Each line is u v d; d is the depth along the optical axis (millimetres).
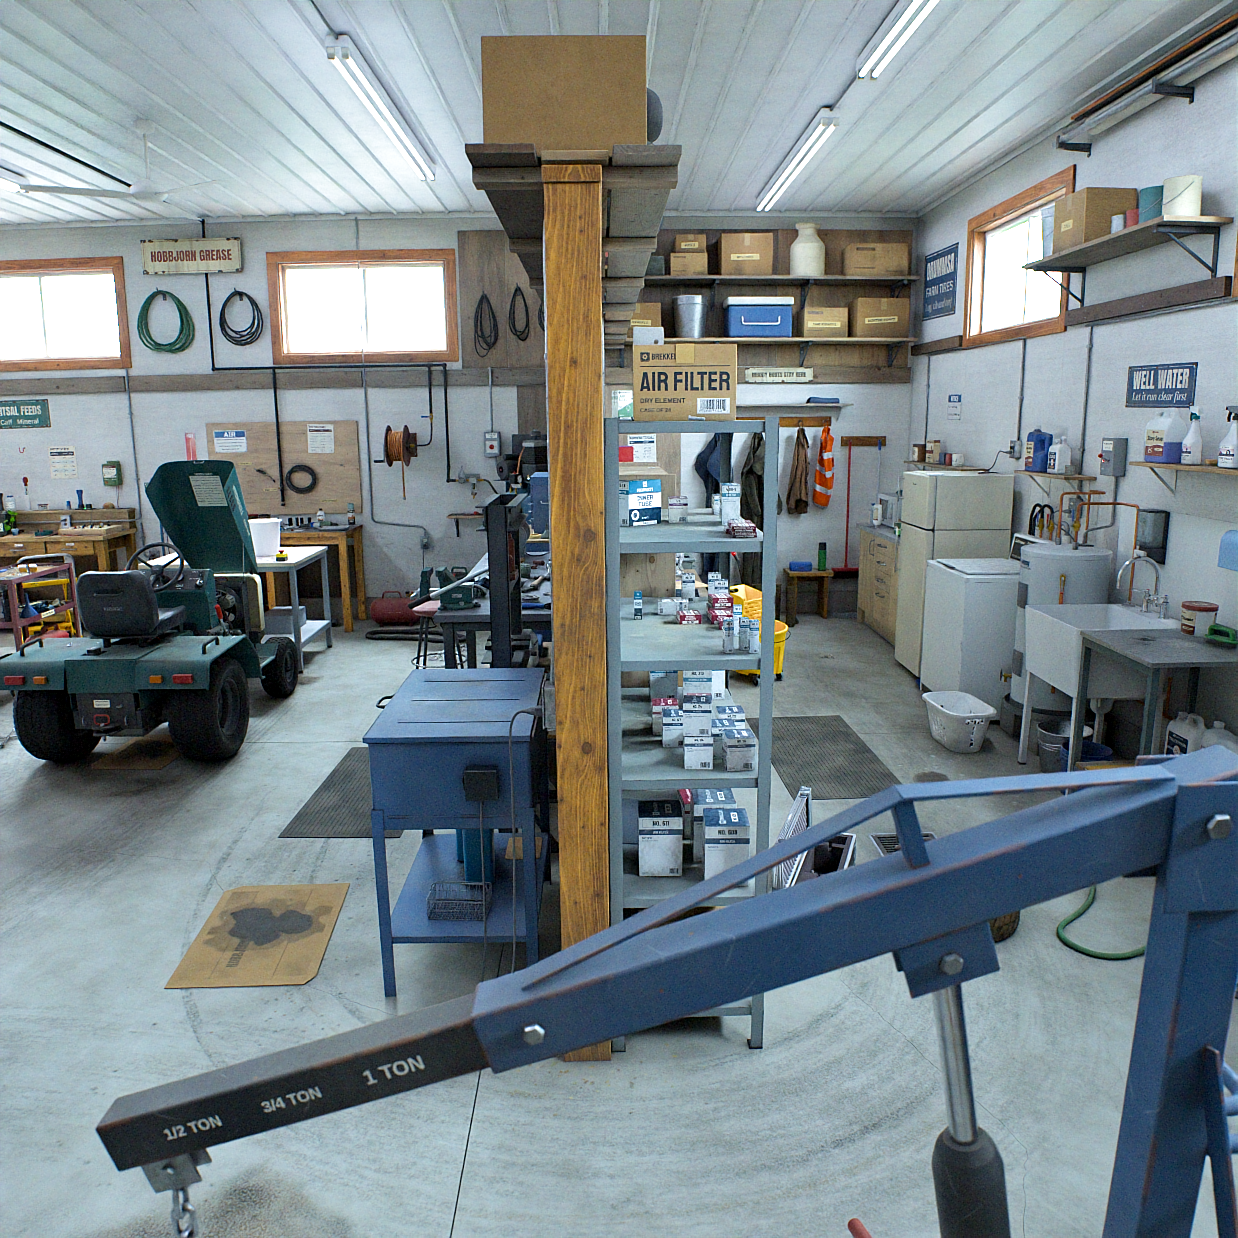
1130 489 5037
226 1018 2916
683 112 5583
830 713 5947
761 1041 2769
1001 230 6844
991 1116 2469
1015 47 4511
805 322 8171
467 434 8628
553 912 3569
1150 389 4816
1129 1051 2709
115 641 5206
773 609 2507
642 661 2532
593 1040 984
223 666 5085
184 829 4301
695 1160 2342
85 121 5456
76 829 4292
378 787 2898
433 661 7314
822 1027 2865
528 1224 2149
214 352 8426
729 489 2811
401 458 8270
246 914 3543
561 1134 2435
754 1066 2693
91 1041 2790
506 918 3115
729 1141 2405
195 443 8580
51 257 8221
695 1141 2407
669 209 8245
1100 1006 2929
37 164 6317
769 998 3018
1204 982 988
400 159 6525
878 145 6266
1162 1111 1020
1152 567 4834
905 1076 2637
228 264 8212
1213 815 936
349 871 3901
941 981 986
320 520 8634
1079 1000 2964
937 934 969
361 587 8790
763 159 6564
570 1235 2118
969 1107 1034
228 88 4982
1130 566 5045
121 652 4950
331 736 5586
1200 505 4425
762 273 8080
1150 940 1043
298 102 5278
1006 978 3097
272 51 4517
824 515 8854
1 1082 2596
